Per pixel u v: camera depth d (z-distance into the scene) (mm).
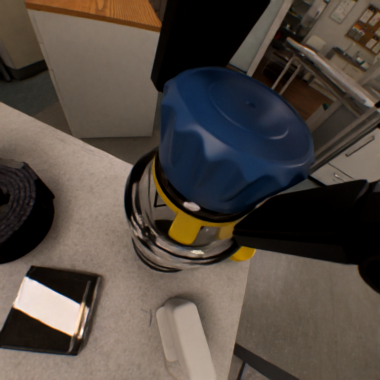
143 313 182
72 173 241
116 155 1225
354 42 3324
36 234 174
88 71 832
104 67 840
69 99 930
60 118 1248
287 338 914
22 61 1236
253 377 771
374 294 1264
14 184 163
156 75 56
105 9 702
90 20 650
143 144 1350
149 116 1226
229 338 192
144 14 810
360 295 1218
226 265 240
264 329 909
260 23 1337
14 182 163
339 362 913
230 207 54
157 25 759
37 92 1318
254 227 54
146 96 1073
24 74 1342
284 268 1151
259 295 1006
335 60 3429
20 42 1154
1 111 256
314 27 3392
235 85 52
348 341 997
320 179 1719
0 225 141
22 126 254
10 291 154
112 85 941
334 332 1005
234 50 56
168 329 177
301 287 1111
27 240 165
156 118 1555
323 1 4267
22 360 132
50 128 268
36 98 1282
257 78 3000
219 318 201
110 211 231
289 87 3362
